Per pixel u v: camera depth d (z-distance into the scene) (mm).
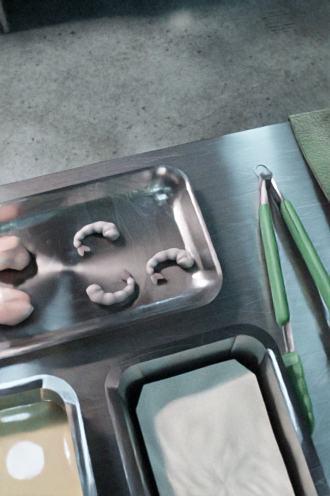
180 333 610
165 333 611
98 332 586
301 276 637
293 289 631
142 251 652
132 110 1815
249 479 522
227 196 684
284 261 646
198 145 717
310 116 731
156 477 521
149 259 648
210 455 527
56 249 655
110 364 596
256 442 535
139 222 668
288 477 537
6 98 1847
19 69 1902
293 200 680
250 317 617
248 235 661
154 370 555
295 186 689
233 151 712
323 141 709
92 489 482
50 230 665
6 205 654
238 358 582
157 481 520
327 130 721
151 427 541
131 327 614
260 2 2033
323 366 592
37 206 664
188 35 1959
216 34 1960
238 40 1947
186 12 2011
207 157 708
